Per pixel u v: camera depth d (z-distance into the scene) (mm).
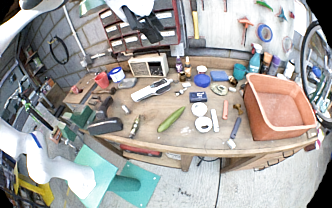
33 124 2387
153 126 502
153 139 459
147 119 534
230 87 549
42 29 576
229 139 377
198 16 462
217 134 413
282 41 320
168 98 600
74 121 492
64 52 865
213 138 406
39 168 167
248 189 708
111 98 646
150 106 586
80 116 534
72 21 576
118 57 848
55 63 1027
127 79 785
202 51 664
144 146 449
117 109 619
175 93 615
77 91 805
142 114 560
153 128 495
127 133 501
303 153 503
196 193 878
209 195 825
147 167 1181
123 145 1029
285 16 173
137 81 766
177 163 975
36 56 884
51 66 1090
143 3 135
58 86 1439
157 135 468
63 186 996
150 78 759
